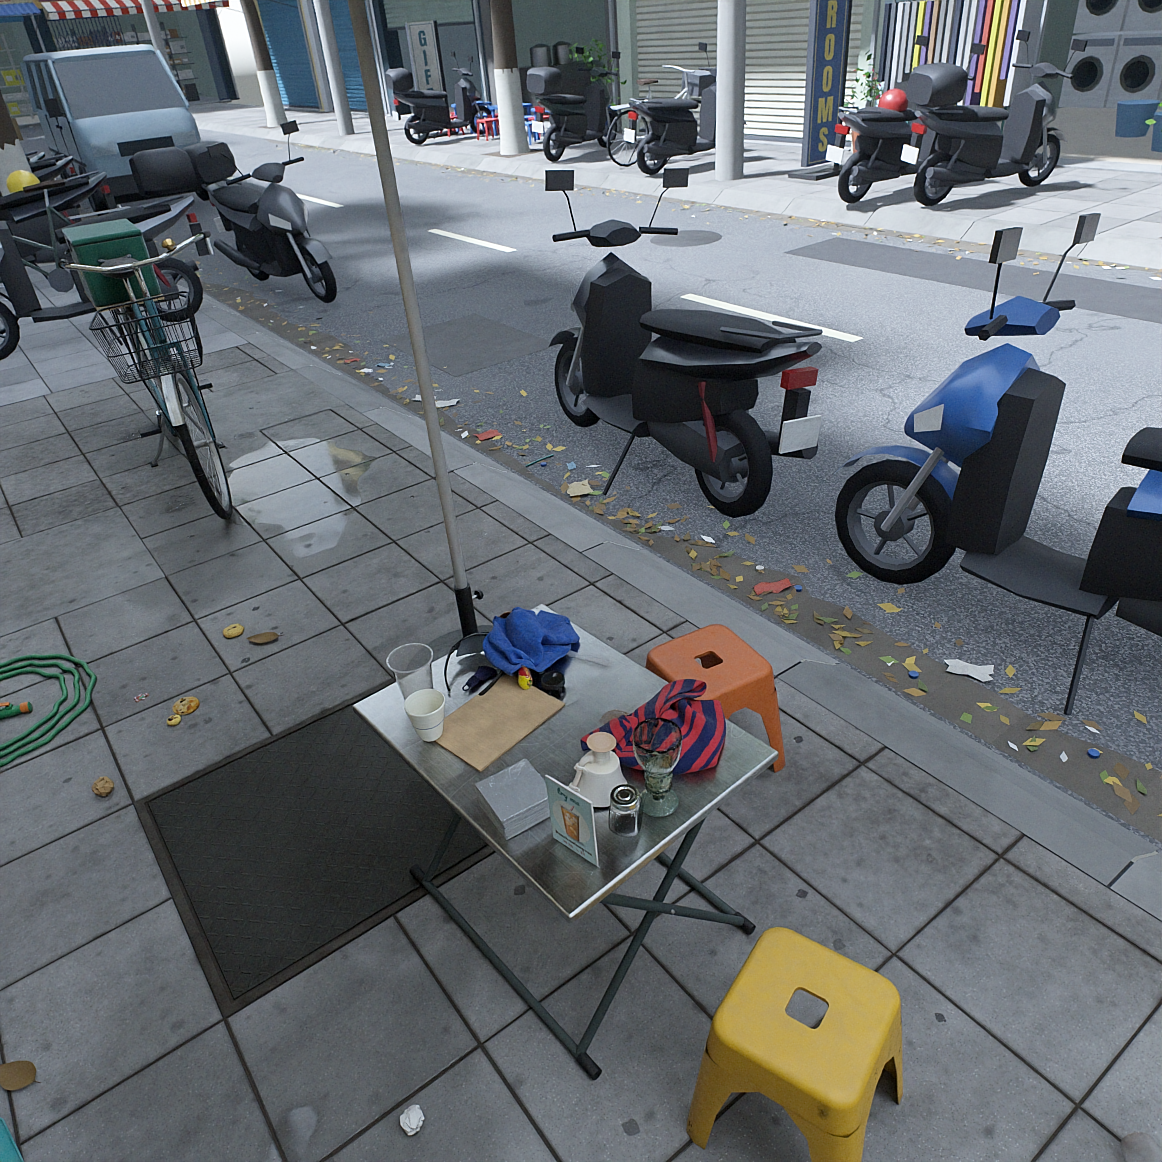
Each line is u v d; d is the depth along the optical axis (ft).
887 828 7.083
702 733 5.388
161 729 8.762
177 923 6.816
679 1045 5.735
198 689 9.262
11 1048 6.055
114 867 7.329
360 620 10.129
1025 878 6.599
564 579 10.527
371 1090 5.636
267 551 11.627
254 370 17.980
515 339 19.678
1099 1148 5.061
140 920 6.864
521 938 6.488
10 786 8.240
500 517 11.948
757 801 7.417
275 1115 5.551
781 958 5.027
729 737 5.528
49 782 8.246
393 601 10.411
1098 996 5.804
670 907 5.531
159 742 8.600
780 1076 4.504
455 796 5.278
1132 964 5.971
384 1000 6.152
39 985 6.450
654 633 9.497
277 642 9.871
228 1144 5.425
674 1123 5.340
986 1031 5.682
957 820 7.101
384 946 6.515
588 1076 5.611
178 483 13.628
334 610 10.331
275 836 7.481
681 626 9.579
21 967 6.593
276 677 9.341
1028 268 21.408
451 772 5.449
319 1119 5.510
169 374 10.897
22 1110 5.692
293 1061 5.834
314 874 7.113
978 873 6.670
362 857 7.223
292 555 11.496
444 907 6.690
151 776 8.207
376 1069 5.748
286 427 15.260
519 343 19.418
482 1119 5.441
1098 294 19.332
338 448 14.321
